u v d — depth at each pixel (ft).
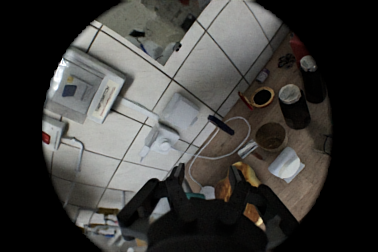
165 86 1.158
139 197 0.357
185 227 0.260
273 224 0.273
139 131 1.299
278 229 0.261
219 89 1.394
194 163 1.700
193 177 1.622
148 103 1.180
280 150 1.014
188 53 1.078
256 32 1.187
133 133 1.281
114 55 0.883
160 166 1.667
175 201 0.324
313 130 0.869
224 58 1.226
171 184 0.421
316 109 0.891
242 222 0.275
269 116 1.189
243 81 1.461
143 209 0.319
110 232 2.108
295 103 0.726
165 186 0.436
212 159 1.509
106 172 1.394
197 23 0.970
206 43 1.088
